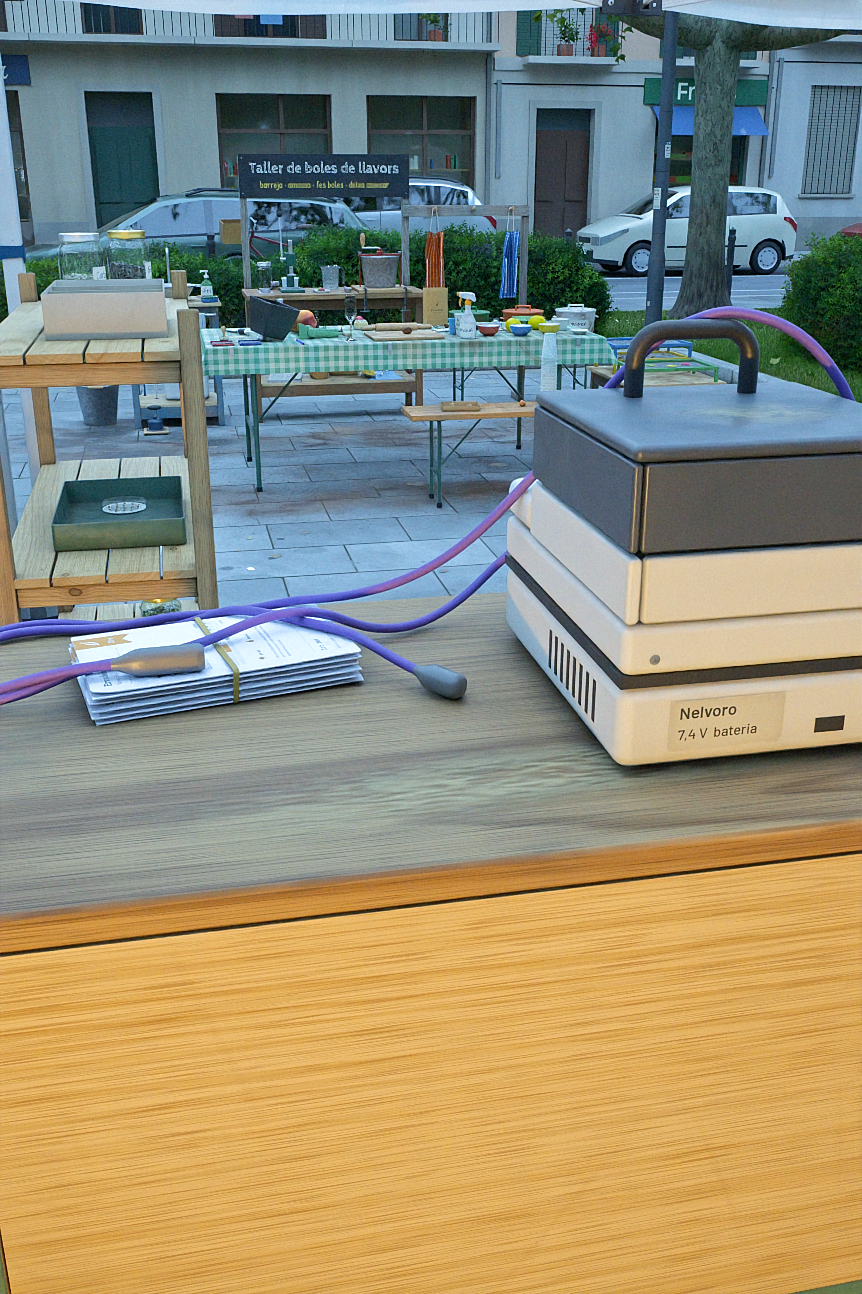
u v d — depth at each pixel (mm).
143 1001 385
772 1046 449
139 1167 408
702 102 11748
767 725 452
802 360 9633
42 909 369
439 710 506
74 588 2016
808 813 424
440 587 4685
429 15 22847
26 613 3144
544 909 405
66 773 453
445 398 8719
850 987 447
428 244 8058
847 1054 458
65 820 419
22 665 553
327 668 530
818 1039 453
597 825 416
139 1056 392
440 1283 456
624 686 435
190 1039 394
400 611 622
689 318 496
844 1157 478
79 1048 386
